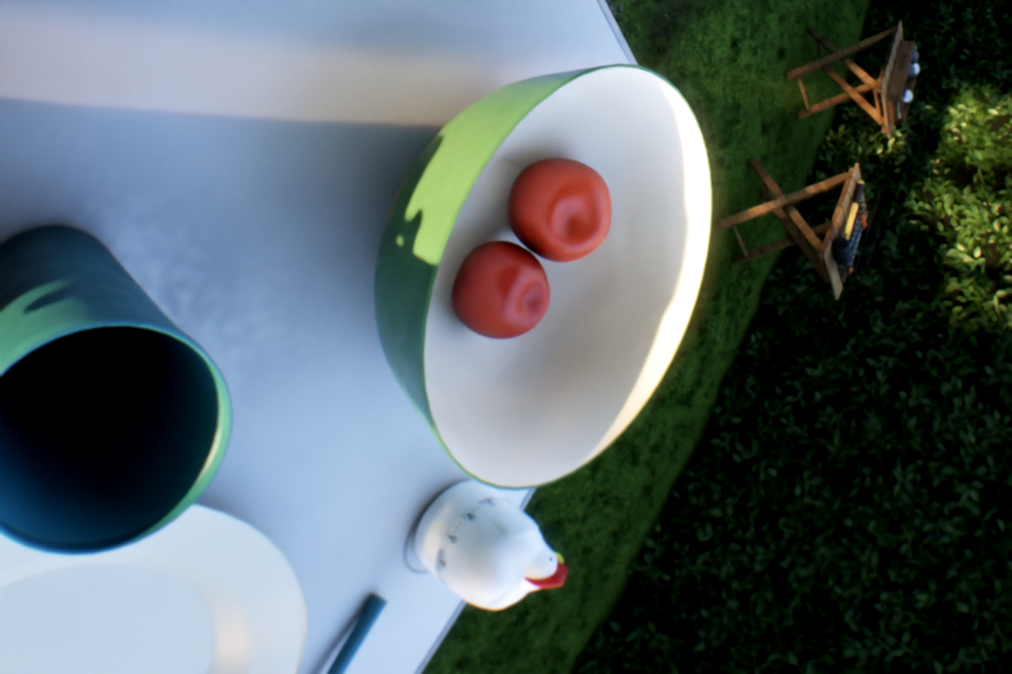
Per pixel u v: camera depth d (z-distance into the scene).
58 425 0.161
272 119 0.281
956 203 2.589
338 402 0.305
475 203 0.379
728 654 1.553
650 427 1.931
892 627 1.441
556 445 0.328
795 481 1.945
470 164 0.262
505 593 0.309
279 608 0.248
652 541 1.930
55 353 0.196
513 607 1.418
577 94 0.395
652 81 0.365
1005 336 2.004
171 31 0.243
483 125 0.285
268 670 0.237
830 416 2.088
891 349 2.235
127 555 0.200
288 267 0.286
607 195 0.389
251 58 0.272
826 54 3.058
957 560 1.544
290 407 0.282
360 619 0.299
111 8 0.223
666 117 0.399
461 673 1.258
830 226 1.998
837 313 2.423
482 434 0.311
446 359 0.340
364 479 0.315
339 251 0.309
